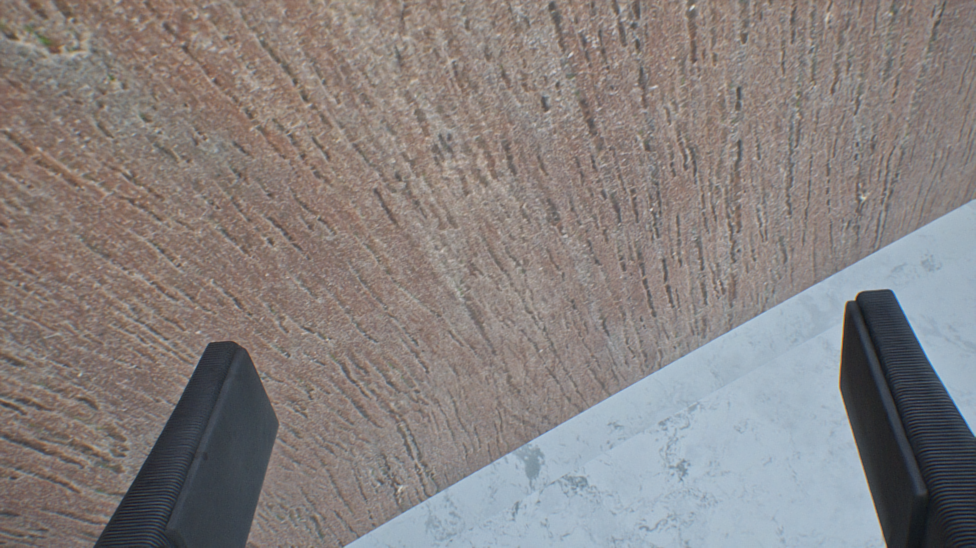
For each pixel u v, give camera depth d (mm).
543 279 421
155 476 100
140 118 250
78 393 330
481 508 564
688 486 548
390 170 313
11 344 296
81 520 399
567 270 425
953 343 559
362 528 559
